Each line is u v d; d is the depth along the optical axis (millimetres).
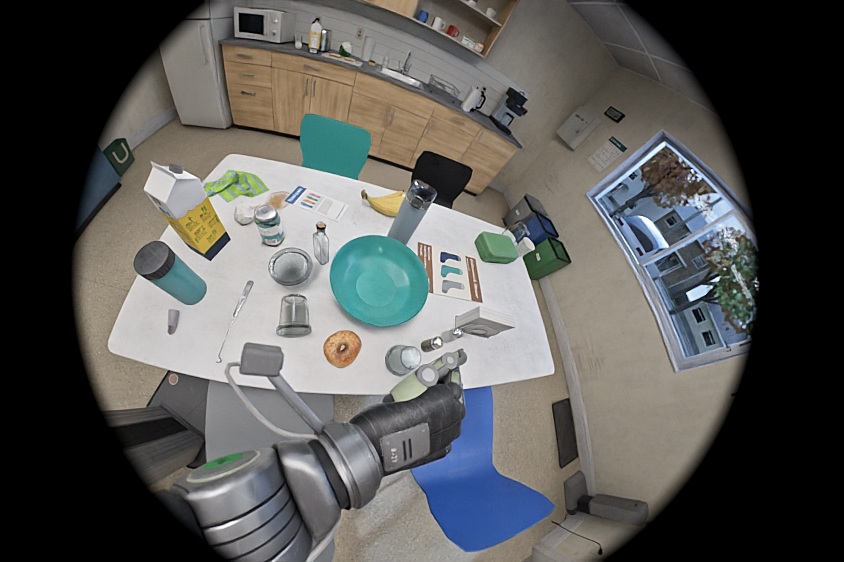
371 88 1443
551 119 2041
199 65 896
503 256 816
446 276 710
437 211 890
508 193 3076
